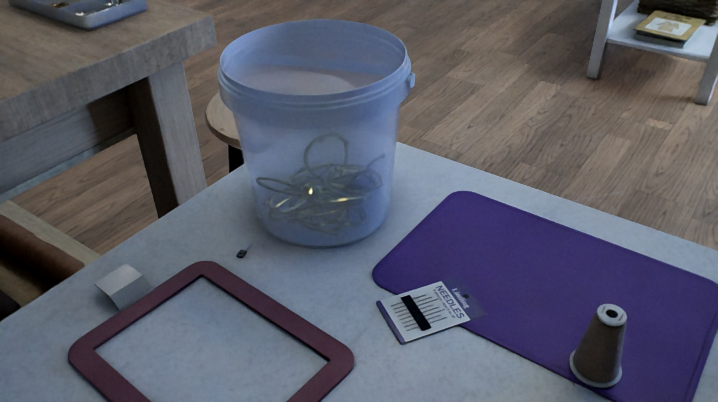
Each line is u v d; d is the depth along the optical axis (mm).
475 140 2366
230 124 1197
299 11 3533
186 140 1033
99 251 1885
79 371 575
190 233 739
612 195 2067
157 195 1091
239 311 636
